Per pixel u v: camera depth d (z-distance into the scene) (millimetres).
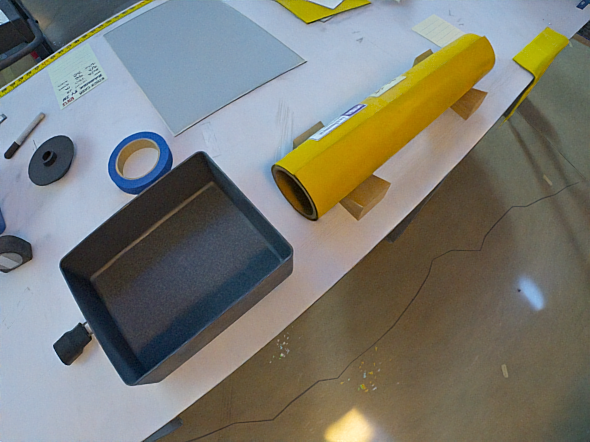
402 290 1327
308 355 1232
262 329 453
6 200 534
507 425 1082
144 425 395
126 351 410
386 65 652
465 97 577
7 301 457
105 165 558
